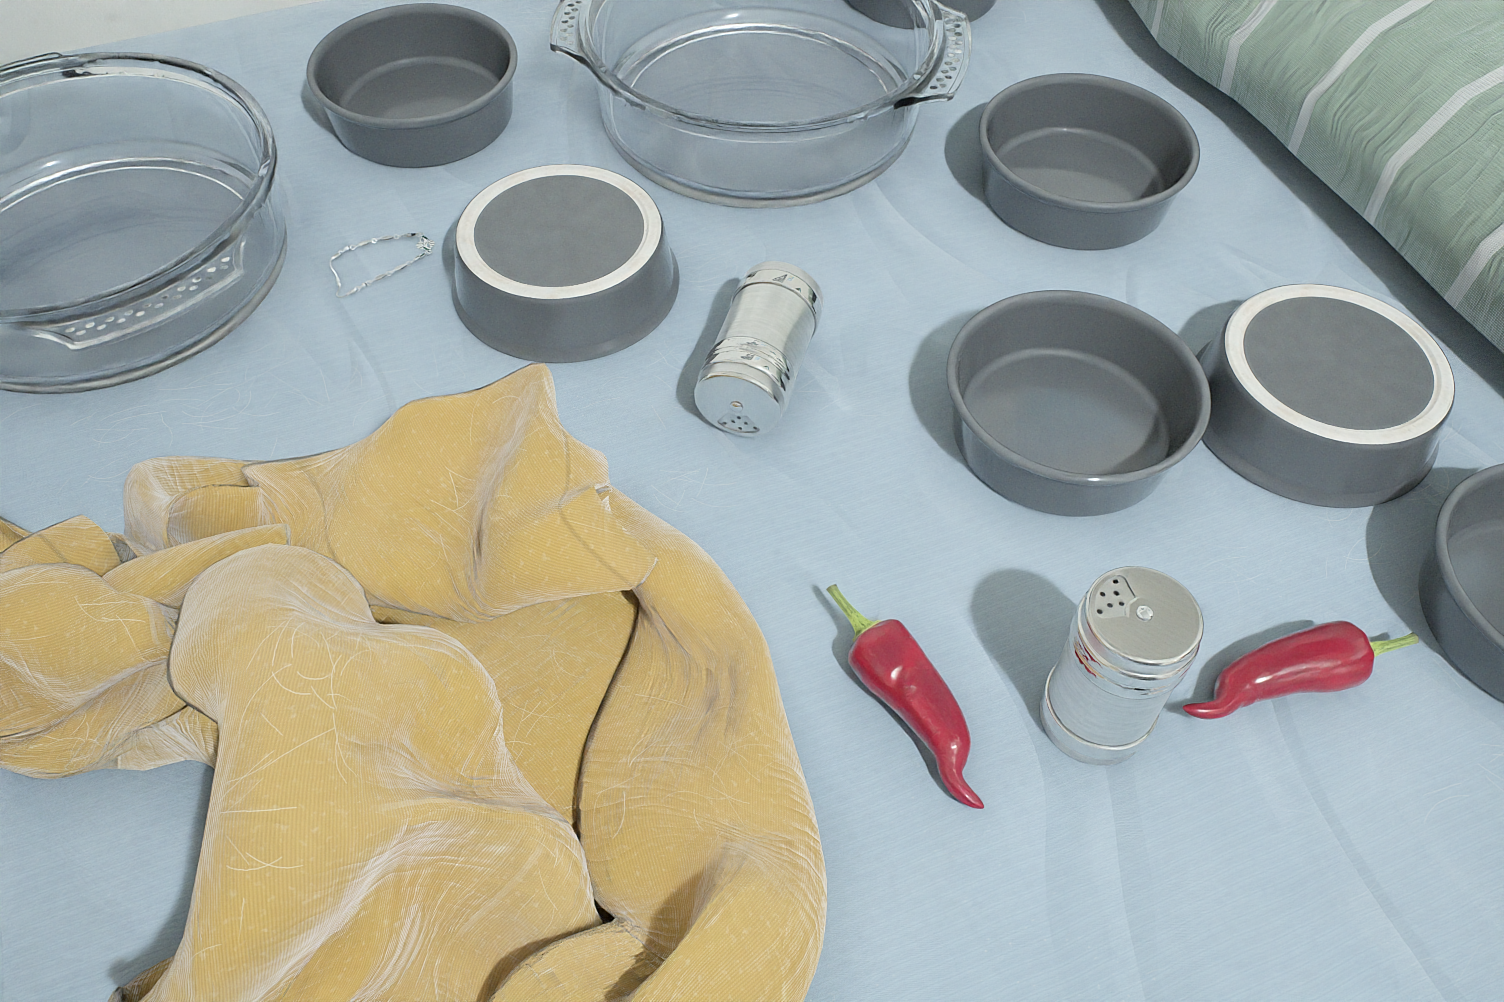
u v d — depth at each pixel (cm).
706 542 64.9
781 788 52.9
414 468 61.7
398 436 61.4
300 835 42.8
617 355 73.1
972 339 69.1
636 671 59.1
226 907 42.1
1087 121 85.1
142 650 51.8
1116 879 54.2
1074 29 94.6
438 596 58.7
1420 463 66.4
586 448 60.1
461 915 49.9
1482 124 69.0
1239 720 59.0
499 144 85.1
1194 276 77.9
